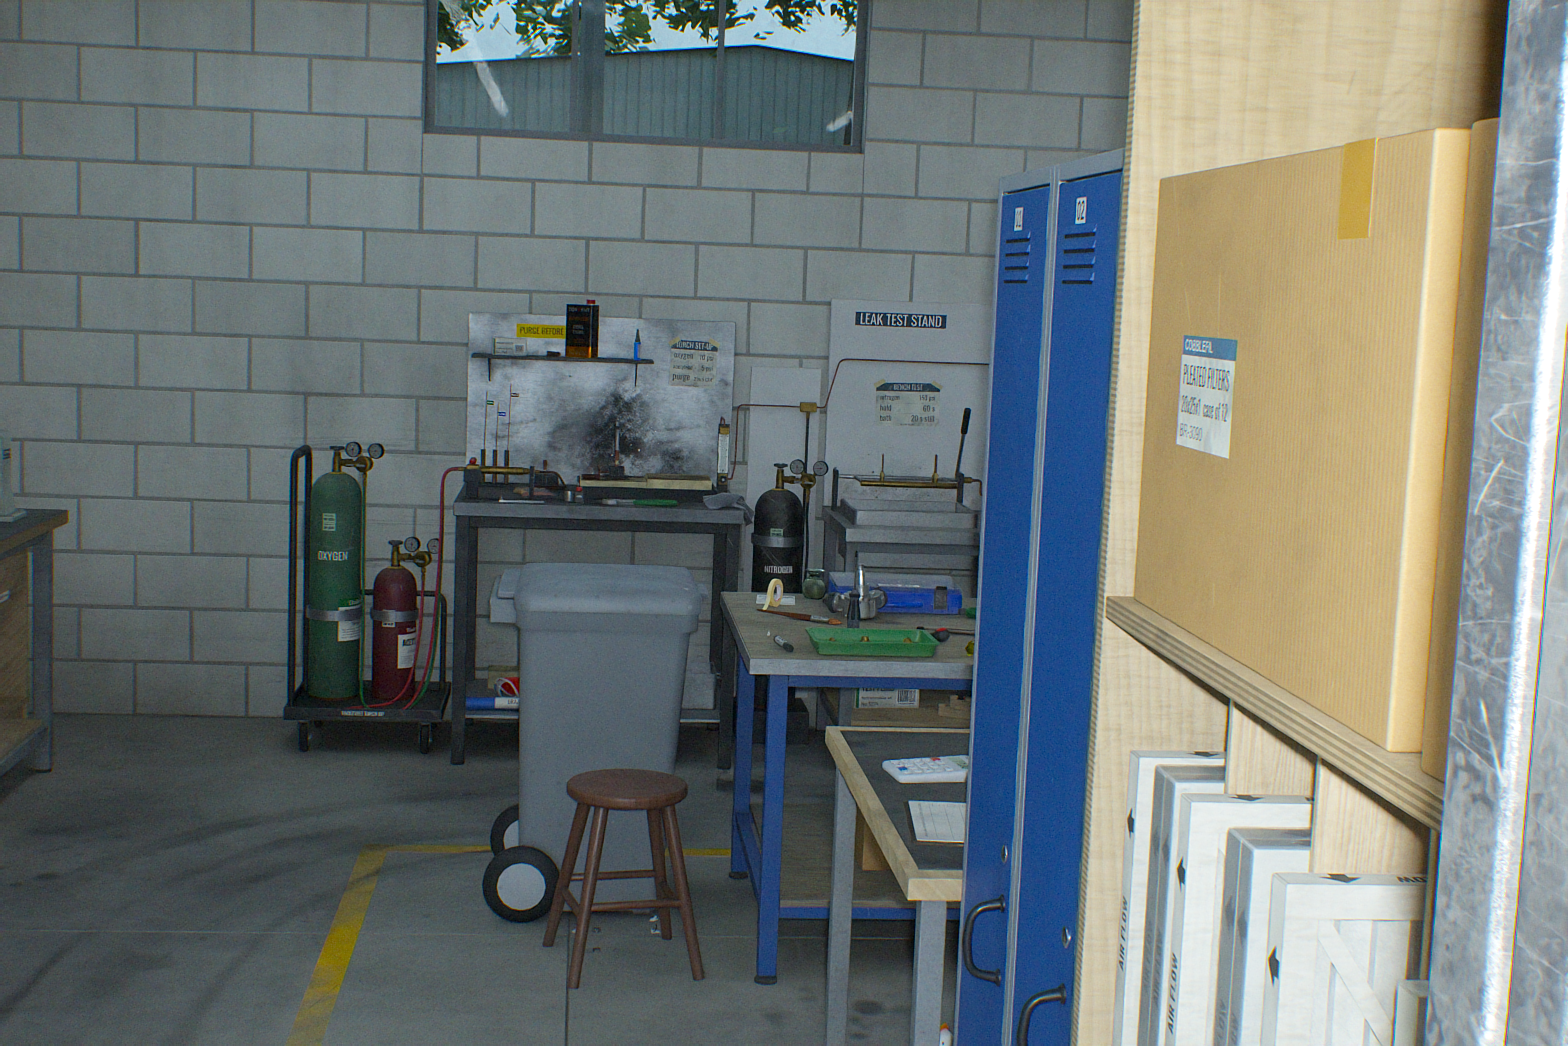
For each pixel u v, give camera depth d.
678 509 6.760
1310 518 1.202
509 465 7.365
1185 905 1.418
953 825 2.851
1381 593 1.090
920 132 7.378
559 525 6.764
